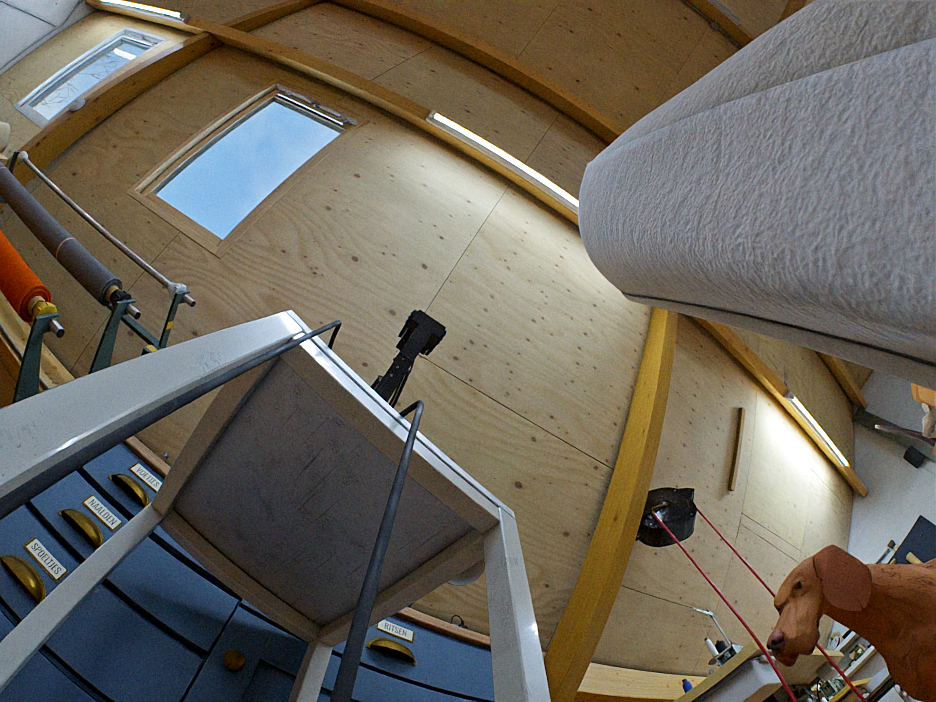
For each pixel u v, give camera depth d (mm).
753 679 600
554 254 2078
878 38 120
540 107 2626
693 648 1539
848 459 2859
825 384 3021
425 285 1744
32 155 1034
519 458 1614
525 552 1477
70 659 197
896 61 105
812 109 216
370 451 414
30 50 1240
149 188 1463
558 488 1624
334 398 370
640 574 1603
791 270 252
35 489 59
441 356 1654
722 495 1950
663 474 1842
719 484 1967
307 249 1611
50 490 360
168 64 1587
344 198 1761
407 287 1710
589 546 1574
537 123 2517
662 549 1690
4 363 912
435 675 541
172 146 1531
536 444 1661
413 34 2529
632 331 2090
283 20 2160
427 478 389
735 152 352
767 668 621
